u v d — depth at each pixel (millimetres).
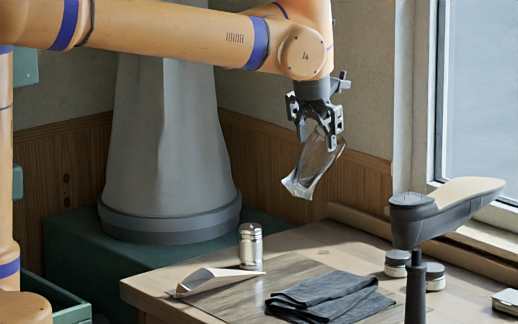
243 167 3882
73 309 3225
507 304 3011
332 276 3140
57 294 3330
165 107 3487
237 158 3895
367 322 2995
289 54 2759
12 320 2576
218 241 3564
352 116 3515
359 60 3458
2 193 2707
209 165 3576
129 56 3524
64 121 3795
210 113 3559
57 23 2515
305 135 3142
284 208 3784
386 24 3364
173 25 2640
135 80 3535
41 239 3838
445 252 3303
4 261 2726
